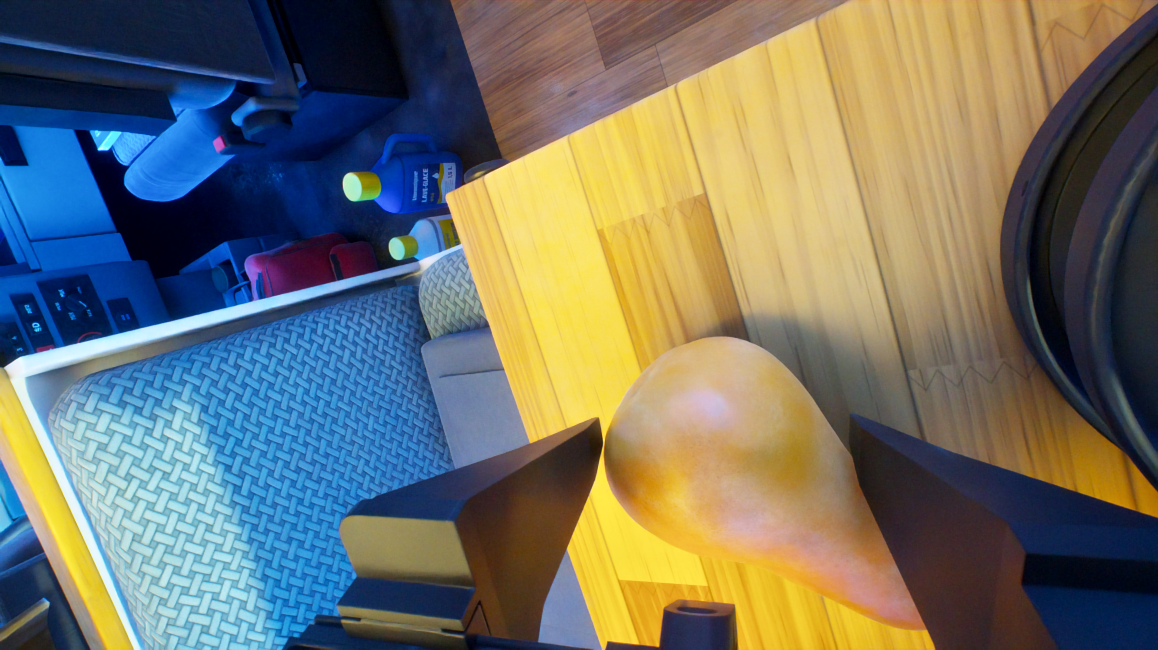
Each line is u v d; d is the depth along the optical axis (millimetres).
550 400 247
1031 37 137
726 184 184
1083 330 97
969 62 144
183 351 530
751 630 226
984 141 147
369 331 661
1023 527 81
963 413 166
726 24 924
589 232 215
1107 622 73
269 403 556
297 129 1264
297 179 1606
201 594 483
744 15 907
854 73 157
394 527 110
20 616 394
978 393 163
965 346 161
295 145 1361
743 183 181
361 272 1439
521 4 1102
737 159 180
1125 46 115
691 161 187
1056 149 124
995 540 86
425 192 1202
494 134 1217
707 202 188
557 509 146
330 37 1157
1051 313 142
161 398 488
